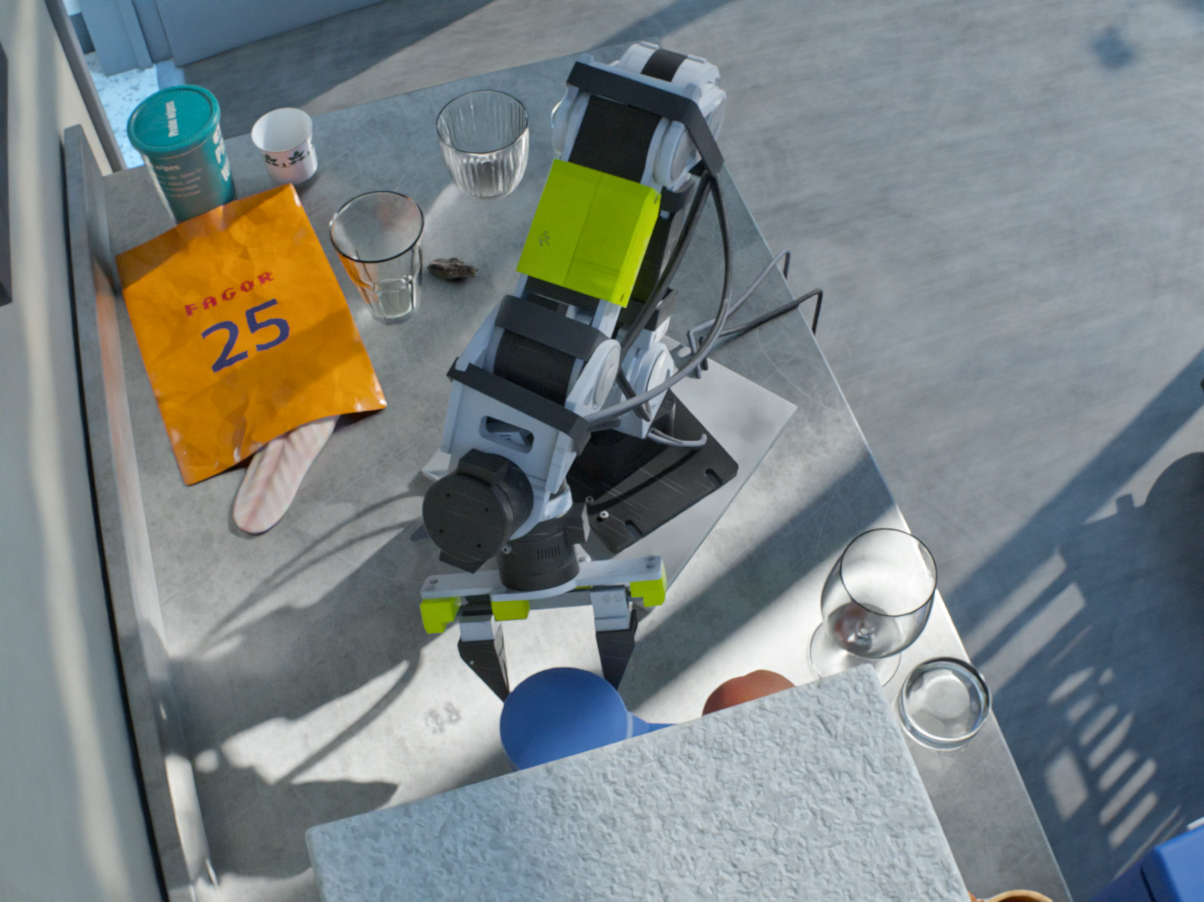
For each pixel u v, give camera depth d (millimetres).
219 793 964
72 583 885
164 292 1212
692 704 997
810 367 1154
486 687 1008
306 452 1107
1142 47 2619
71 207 1170
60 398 996
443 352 1170
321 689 1008
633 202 814
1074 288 2272
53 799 695
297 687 1009
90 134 1419
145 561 1037
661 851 703
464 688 1008
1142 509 2038
